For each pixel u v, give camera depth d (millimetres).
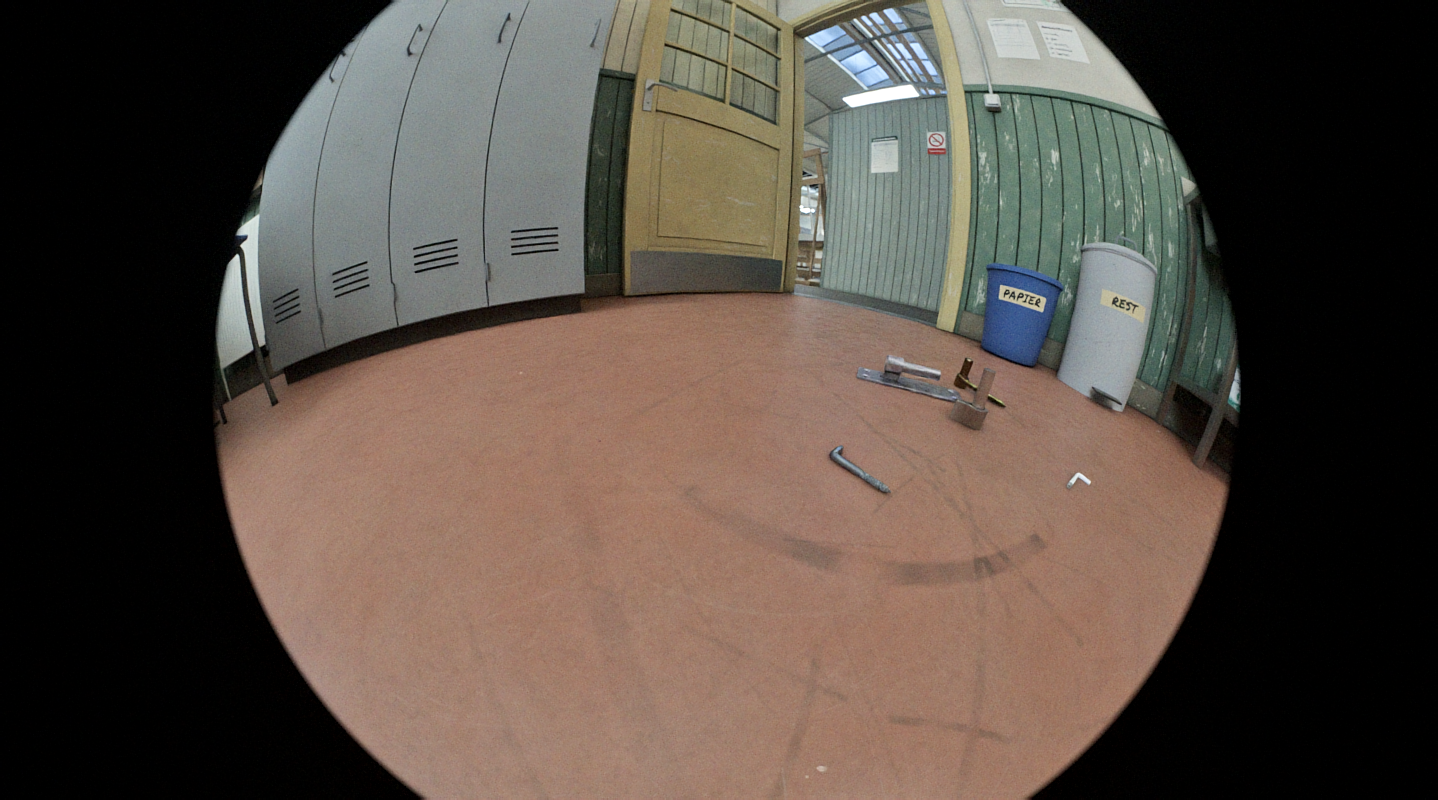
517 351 448
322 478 88
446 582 85
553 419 250
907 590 109
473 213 501
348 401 212
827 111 5140
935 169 1688
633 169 977
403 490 126
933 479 191
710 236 1333
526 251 641
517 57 320
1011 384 433
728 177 1248
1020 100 361
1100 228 348
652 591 114
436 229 449
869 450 231
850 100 2751
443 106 280
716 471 203
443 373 339
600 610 100
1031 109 348
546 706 52
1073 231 455
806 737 52
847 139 2225
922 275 2153
